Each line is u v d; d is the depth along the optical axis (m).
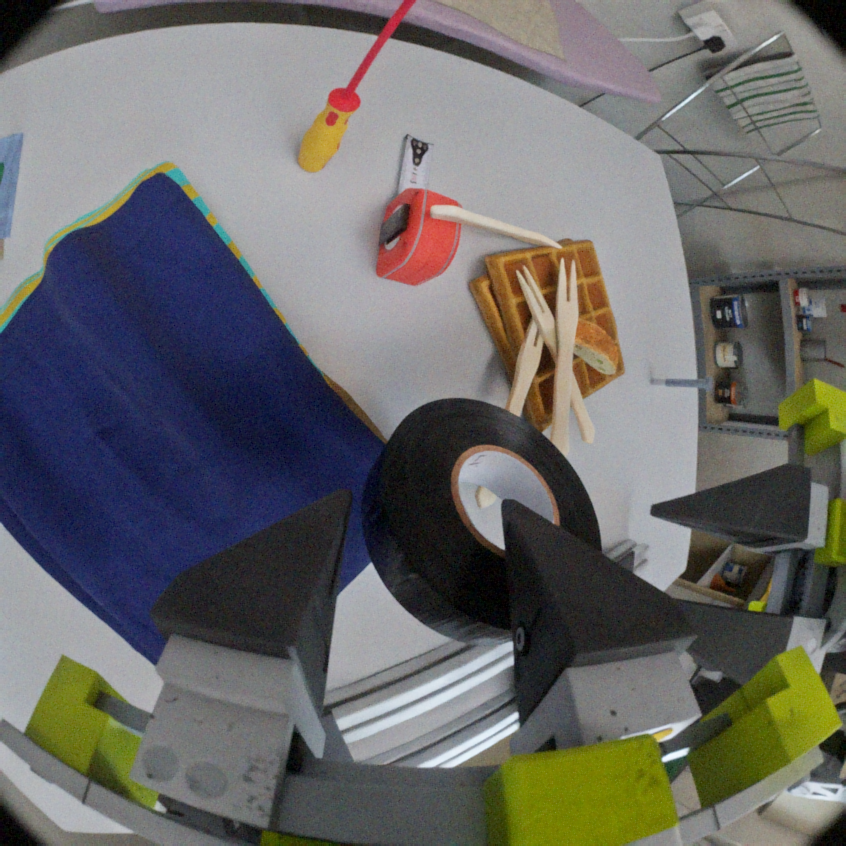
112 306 0.169
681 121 0.817
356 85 0.170
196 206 0.199
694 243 1.532
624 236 0.464
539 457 0.136
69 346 0.171
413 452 0.111
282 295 0.267
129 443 0.200
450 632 0.097
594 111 0.868
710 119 0.755
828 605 0.083
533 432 0.143
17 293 0.155
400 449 0.110
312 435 0.253
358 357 0.301
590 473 0.455
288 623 0.053
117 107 0.168
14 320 0.151
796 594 0.095
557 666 0.056
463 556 0.097
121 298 0.175
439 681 0.323
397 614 0.341
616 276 0.456
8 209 0.138
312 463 0.254
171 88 0.188
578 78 0.381
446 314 0.336
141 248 0.190
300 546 0.077
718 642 0.088
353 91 0.176
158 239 0.192
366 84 0.269
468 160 0.331
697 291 1.318
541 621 0.069
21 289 0.157
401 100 0.288
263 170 0.244
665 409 0.544
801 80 0.337
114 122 0.172
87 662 0.201
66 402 0.176
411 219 0.246
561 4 0.360
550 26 0.346
